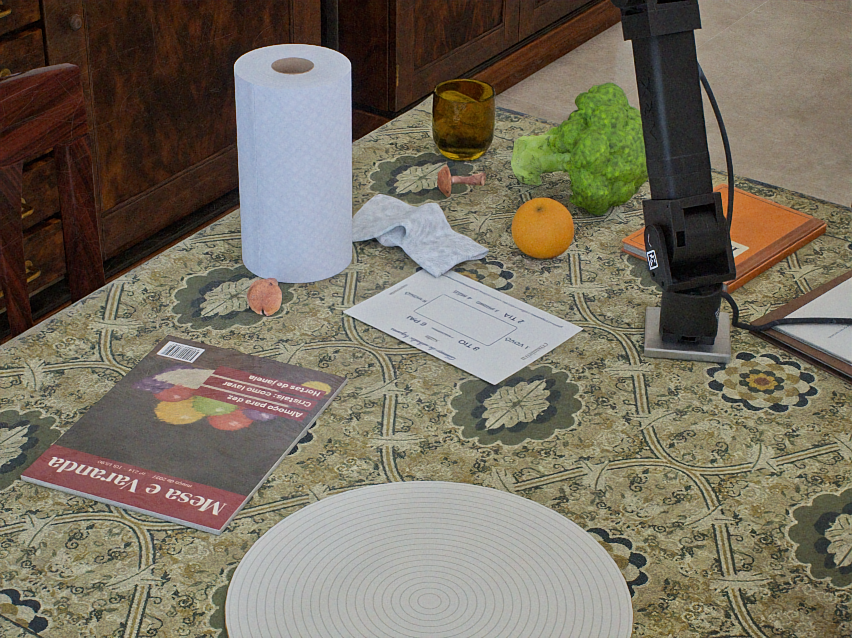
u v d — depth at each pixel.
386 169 2.157
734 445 1.658
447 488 1.583
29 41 2.905
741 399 1.727
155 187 3.298
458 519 1.544
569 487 1.595
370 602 1.445
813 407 1.717
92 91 3.070
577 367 1.772
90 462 1.604
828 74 4.411
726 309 1.878
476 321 1.844
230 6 3.328
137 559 1.494
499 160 2.186
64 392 1.714
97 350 1.782
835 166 3.948
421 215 1.967
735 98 4.269
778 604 1.458
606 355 1.793
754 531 1.543
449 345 1.801
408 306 1.869
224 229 2.003
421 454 1.635
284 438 1.643
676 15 1.725
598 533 1.537
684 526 1.548
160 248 3.325
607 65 4.435
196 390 1.711
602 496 1.584
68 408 1.690
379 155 2.187
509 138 2.242
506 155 2.199
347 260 1.938
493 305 1.873
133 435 1.642
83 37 3.007
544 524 1.540
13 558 1.492
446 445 1.649
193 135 3.354
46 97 2.058
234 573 1.474
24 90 2.034
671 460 1.635
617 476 1.611
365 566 1.485
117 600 1.447
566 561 1.496
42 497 1.567
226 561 1.494
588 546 1.515
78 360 1.765
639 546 1.522
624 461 1.632
